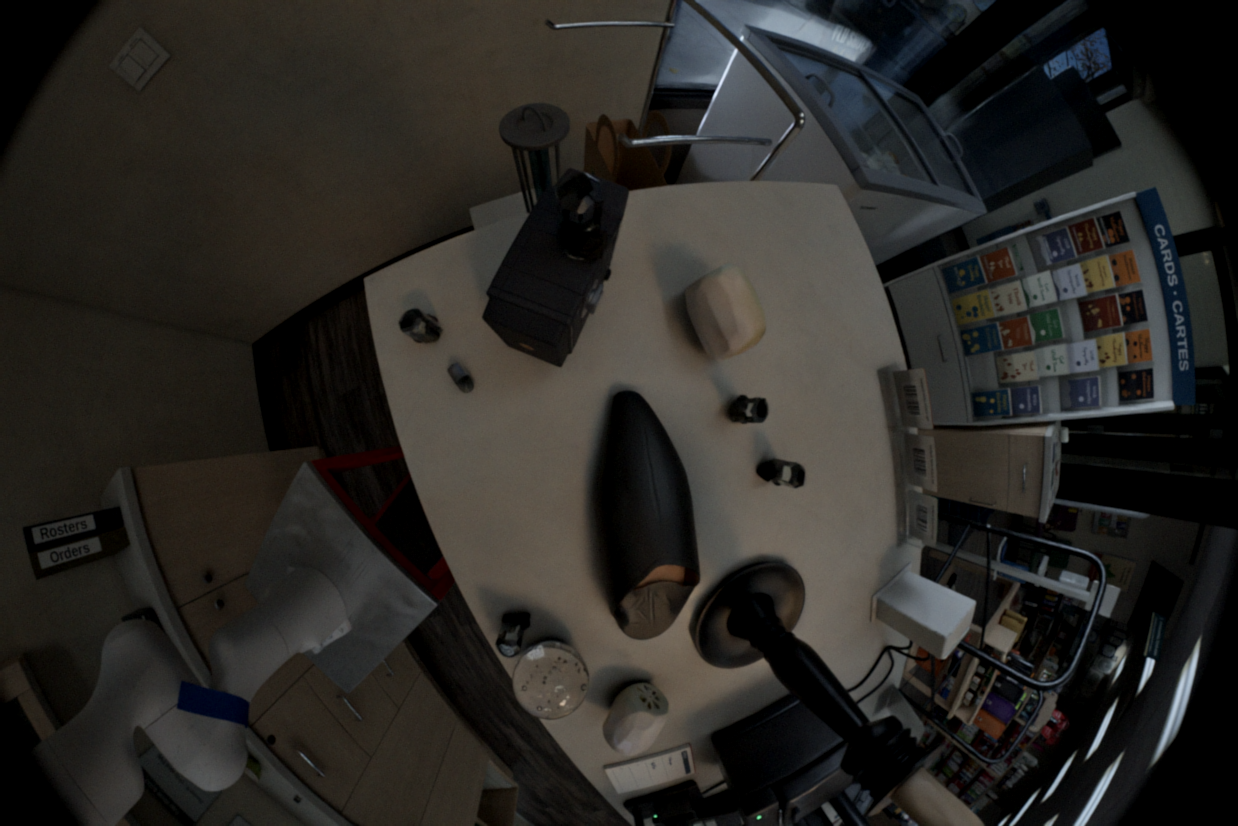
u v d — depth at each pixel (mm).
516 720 1190
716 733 294
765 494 285
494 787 1054
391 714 738
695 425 275
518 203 636
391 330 247
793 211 282
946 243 1436
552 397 263
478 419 257
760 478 284
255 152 298
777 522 287
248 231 474
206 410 646
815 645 303
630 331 268
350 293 1055
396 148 544
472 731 1152
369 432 1102
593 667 273
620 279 265
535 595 266
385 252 940
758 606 270
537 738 1204
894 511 309
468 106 514
